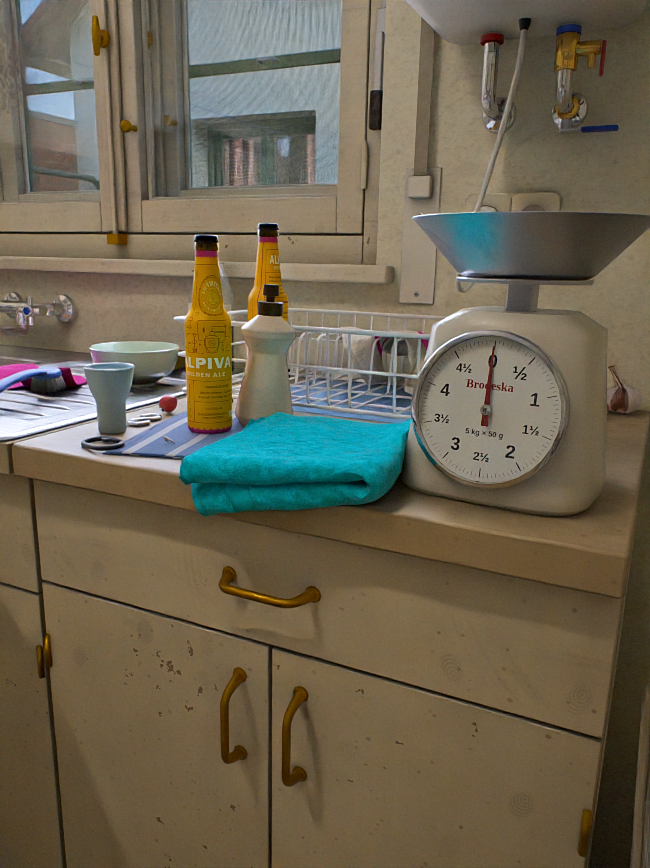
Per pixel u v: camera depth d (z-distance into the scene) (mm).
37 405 992
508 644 603
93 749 876
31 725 921
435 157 1101
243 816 787
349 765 706
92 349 1105
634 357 1039
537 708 604
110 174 1420
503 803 639
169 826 846
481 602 605
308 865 760
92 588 814
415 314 1170
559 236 559
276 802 761
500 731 624
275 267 920
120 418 832
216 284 805
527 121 1033
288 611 698
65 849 948
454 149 1086
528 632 593
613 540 545
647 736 420
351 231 1250
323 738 713
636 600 1114
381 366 1061
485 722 629
